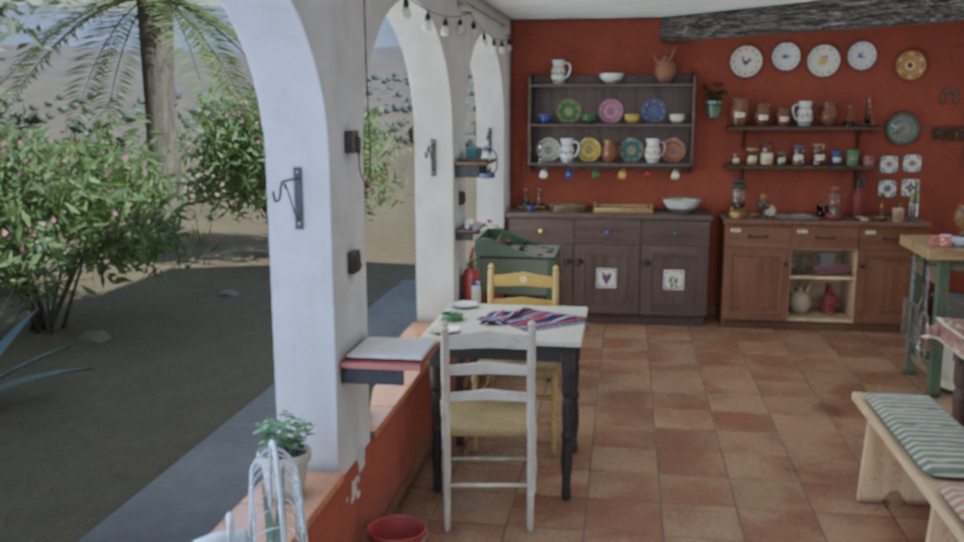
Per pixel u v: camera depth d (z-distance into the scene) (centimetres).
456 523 394.5
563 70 742.0
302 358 317.4
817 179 740.5
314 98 296.5
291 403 320.9
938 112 718.1
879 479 411.5
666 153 751.6
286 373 319.2
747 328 728.1
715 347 672.8
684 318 737.8
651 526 391.2
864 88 723.4
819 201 743.2
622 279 735.8
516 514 402.9
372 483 366.4
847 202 740.0
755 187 749.0
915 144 724.7
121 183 697.5
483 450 476.6
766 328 727.9
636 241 728.1
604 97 753.7
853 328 718.4
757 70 731.0
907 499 411.1
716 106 725.0
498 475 444.8
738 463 458.5
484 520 397.3
